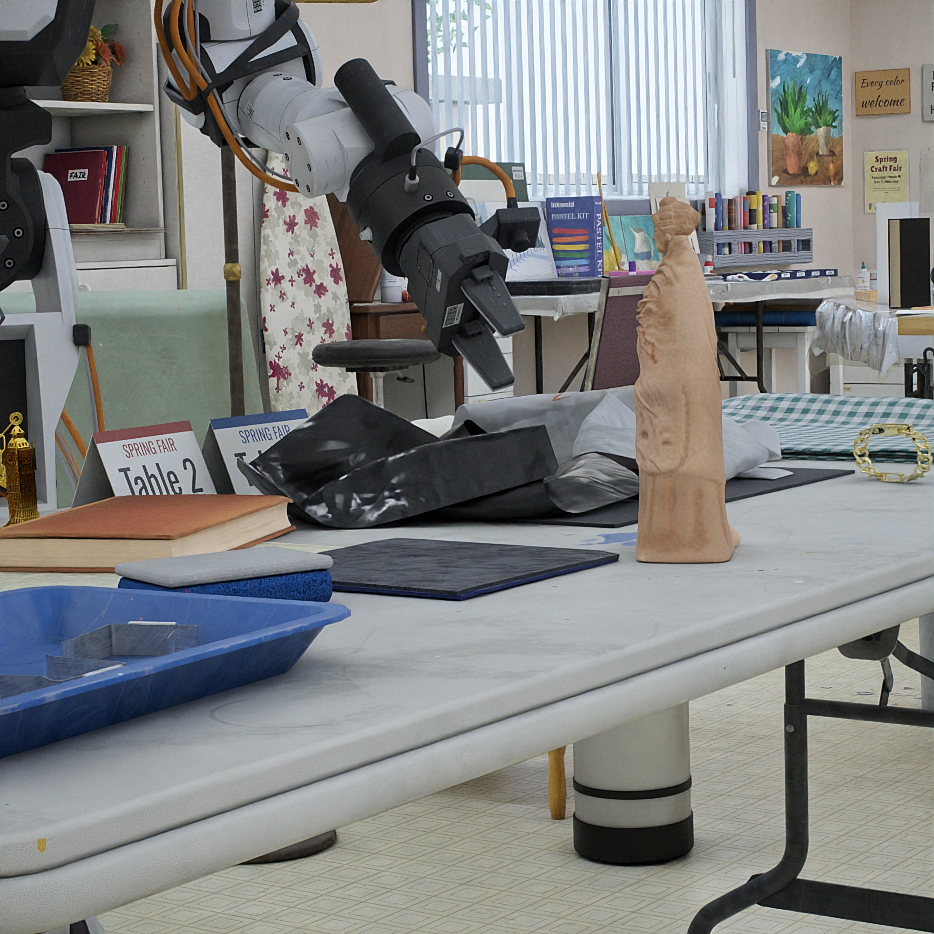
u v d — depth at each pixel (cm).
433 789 105.7
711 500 150.5
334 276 676.7
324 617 113.9
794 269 1023.0
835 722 444.7
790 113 1010.6
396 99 197.3
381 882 343.7
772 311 915.0
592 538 163.1
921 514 170.9
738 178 988.0
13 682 106.4
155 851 90.4
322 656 120.1
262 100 210.0
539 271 834.5
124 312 391.6
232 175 356.9
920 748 420.4
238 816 94.8
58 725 100.3
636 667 120.9
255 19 214.7
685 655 125.2
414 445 182.0
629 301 663.9
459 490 172.8
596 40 895.3
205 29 214.1
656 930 316.0
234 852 94.3
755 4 982.2
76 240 612.9
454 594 137.0
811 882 254.4
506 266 186.4
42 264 206.6
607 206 890.3
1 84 198.2
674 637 124.2
